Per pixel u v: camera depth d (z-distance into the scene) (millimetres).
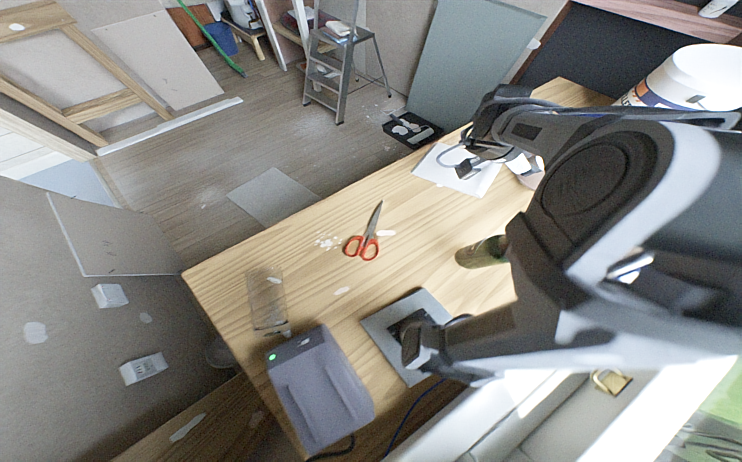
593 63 1016
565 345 103
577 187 94
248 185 1497
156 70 1607
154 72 1610
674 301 98
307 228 499
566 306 88
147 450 470
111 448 534
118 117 1759
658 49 866
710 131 71
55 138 1438
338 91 1507
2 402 464
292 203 1427
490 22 1041
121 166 1608
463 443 288
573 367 124
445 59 1291
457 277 443
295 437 345
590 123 124
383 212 512
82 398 563
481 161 432
